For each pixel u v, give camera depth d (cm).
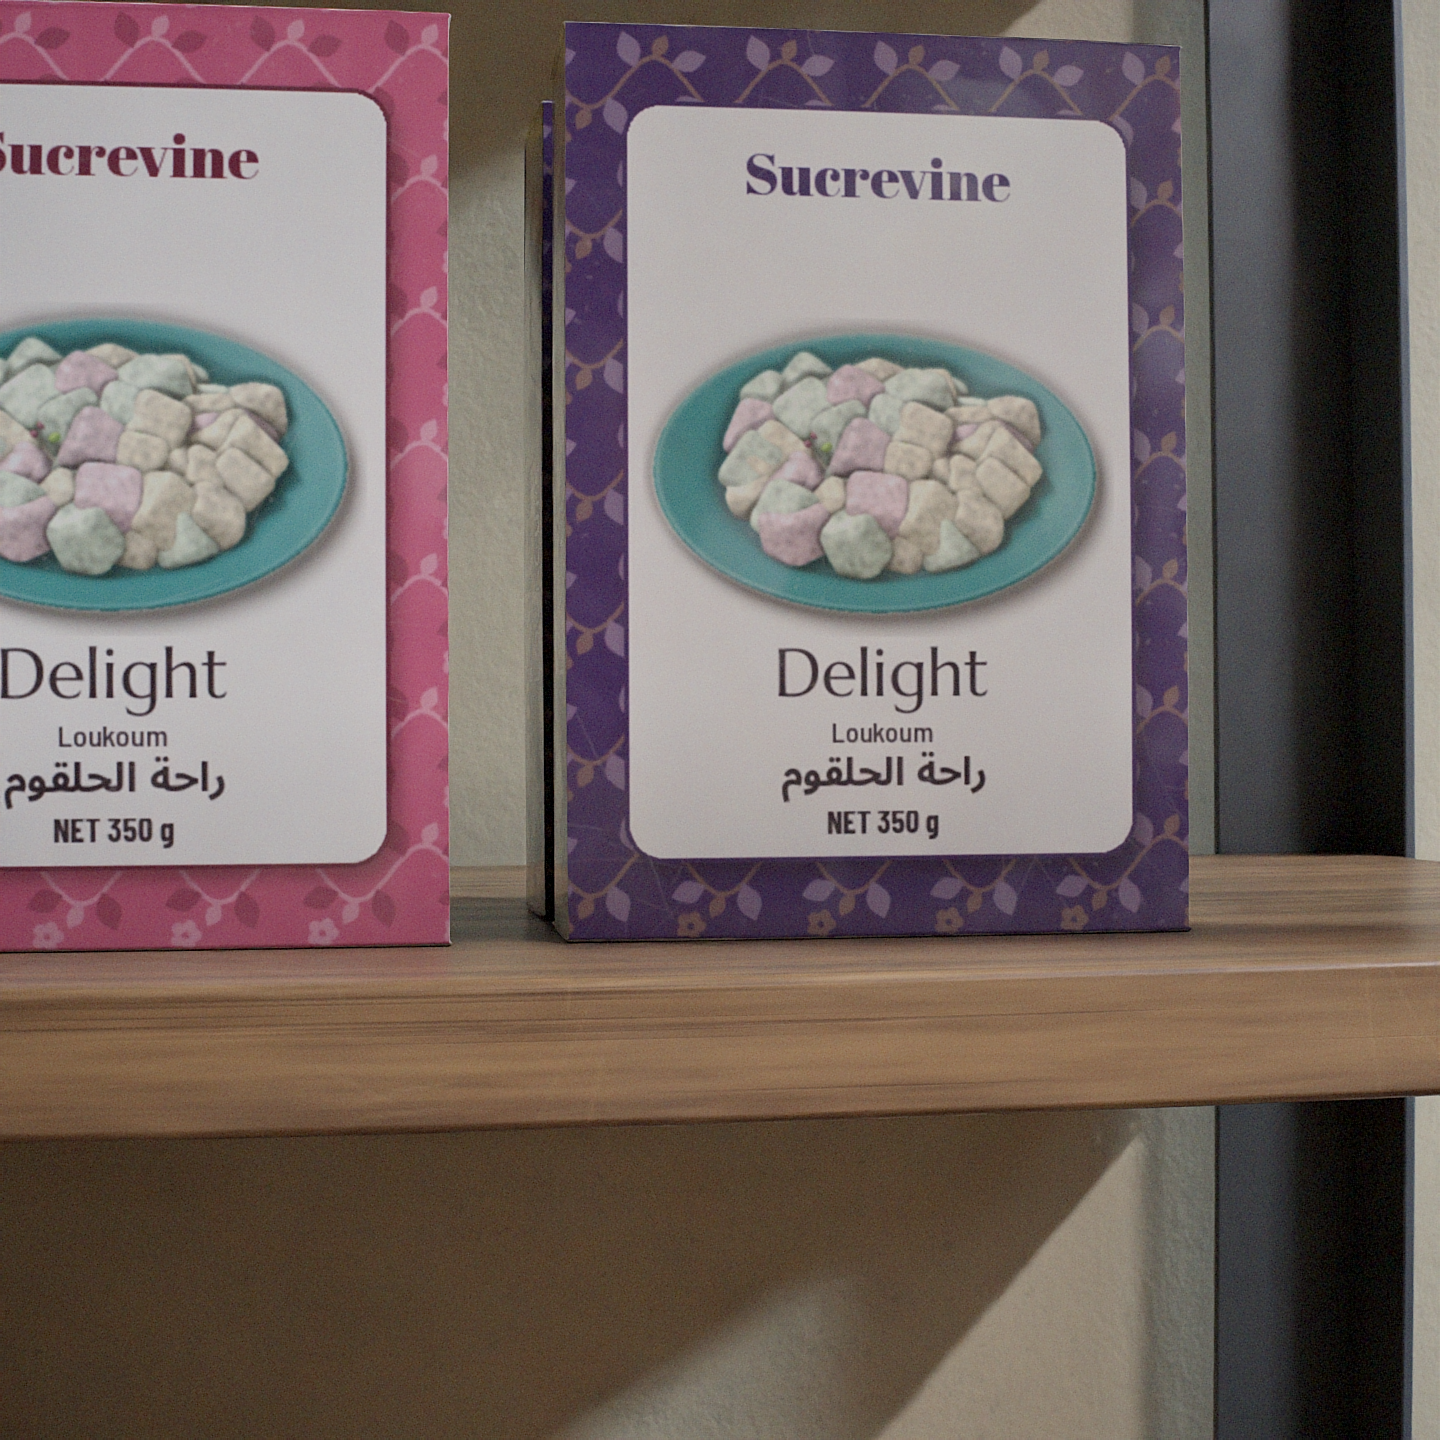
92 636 42.6
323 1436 72.8
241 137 43.2
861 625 45.1
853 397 45.1
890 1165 76.0
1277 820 75.6
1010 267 45.6
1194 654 77.9
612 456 44.5
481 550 73.9
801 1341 75.4
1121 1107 39.6
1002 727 45.5
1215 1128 75.4
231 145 43.2
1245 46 75.7
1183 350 46.1
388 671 43.6
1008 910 45.5
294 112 43.4
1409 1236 72.5
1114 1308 77.2
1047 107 45.8
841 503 45.1
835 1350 75.6
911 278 45.3
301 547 43.3
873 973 38.9
